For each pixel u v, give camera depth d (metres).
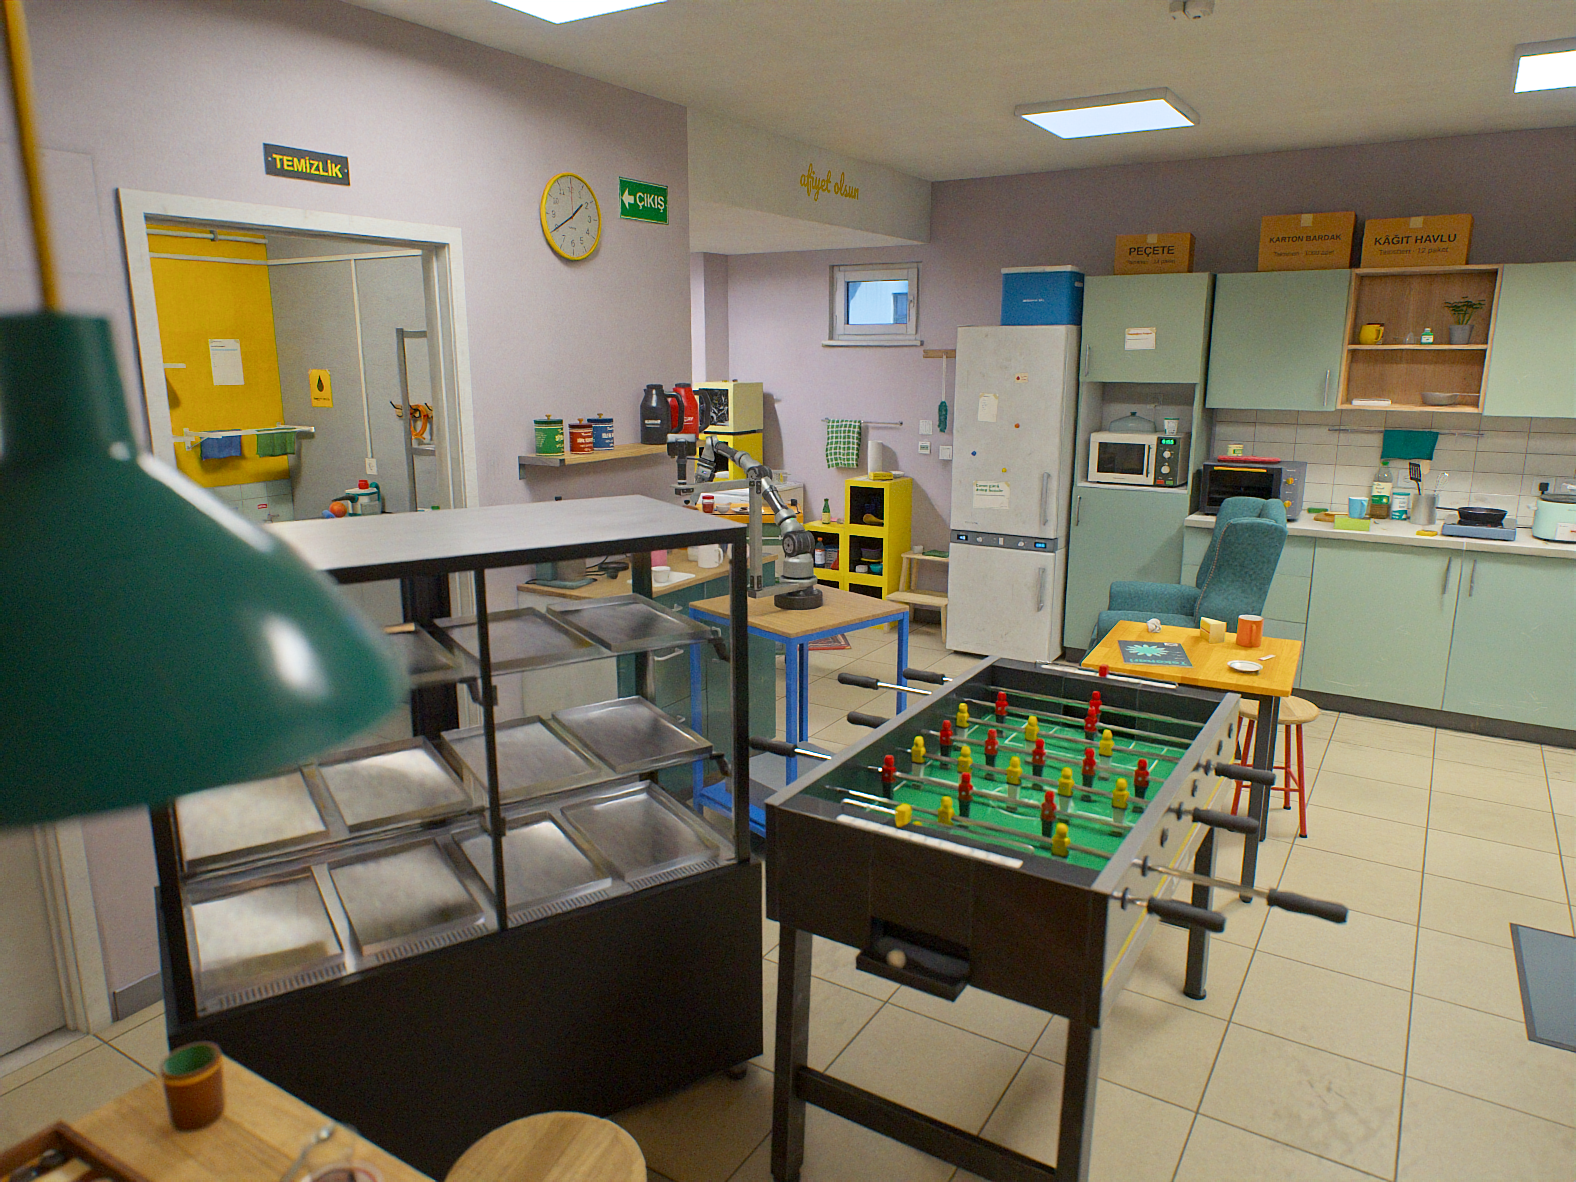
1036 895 1.817
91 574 0.552
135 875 2.815
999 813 2.384
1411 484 5.293
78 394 0.593
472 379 3.576
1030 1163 1.963
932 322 6.487
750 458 3.840
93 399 0.599
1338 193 5.239
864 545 6.893
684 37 3.375
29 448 0.587
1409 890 3.490
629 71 3.792
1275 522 4.343
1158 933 3.234
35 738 0.509
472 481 3.612
